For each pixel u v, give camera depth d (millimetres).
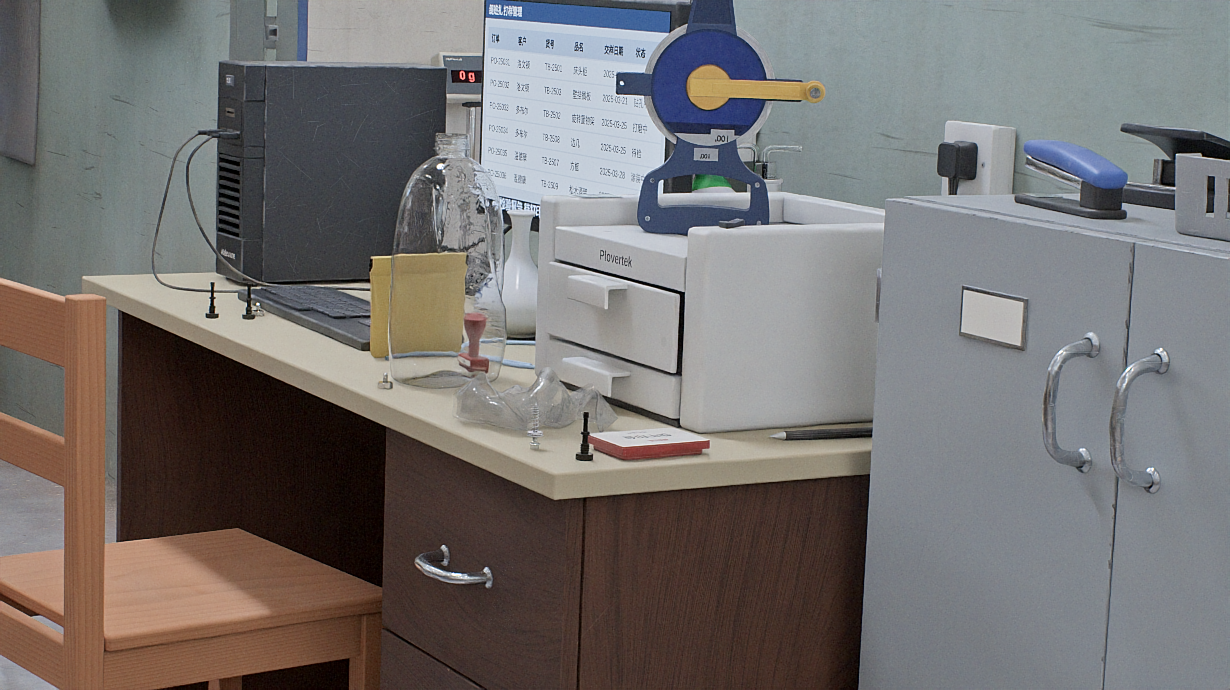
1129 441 1983
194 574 3036
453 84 7664
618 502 2264
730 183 3205
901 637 2265
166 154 5098
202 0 4876
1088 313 2020
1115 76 2548
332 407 3561
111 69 5387
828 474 2351
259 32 4736
